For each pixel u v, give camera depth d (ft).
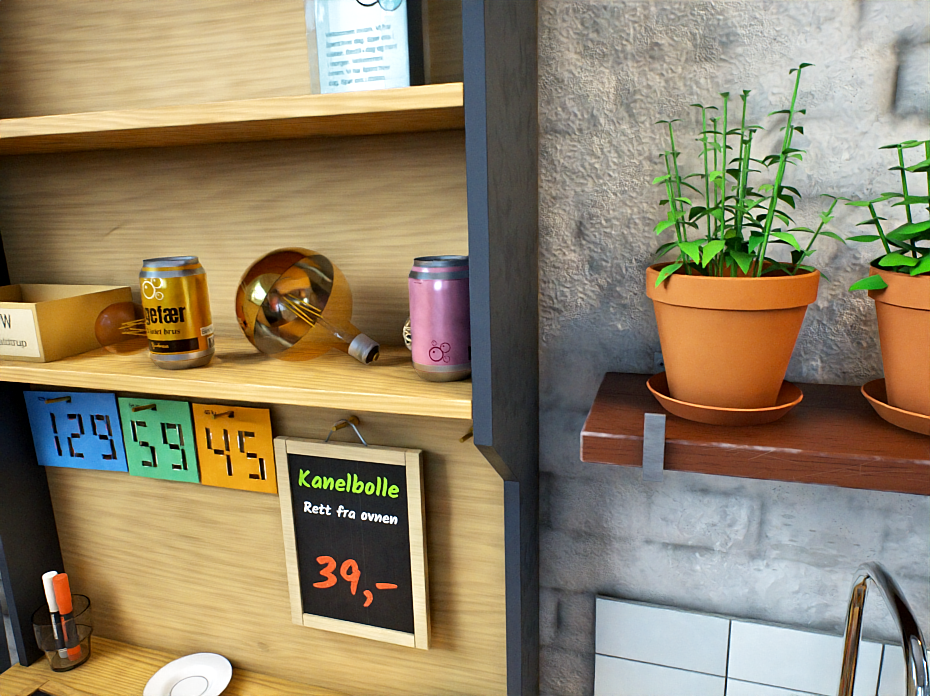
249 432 2.889
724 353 1.739
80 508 3.329
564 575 2.656
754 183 2.111
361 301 2.573
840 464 1.592
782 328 1.711
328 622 2.858
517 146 1.985
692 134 2.144
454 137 2.313
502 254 1.873
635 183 2.225
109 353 2.554
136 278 2.885
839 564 2.319
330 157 2.474
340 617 2.848
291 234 2.600
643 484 2.478
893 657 2.278
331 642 3.022
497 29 1.721
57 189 2.906
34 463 3.282
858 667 2.323
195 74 2.568
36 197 2.953
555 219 2.330
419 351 2.031
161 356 2.248
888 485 1.570
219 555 3.111
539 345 2.471
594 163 2.253
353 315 2.598
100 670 3.261
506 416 2.005
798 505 2.302
